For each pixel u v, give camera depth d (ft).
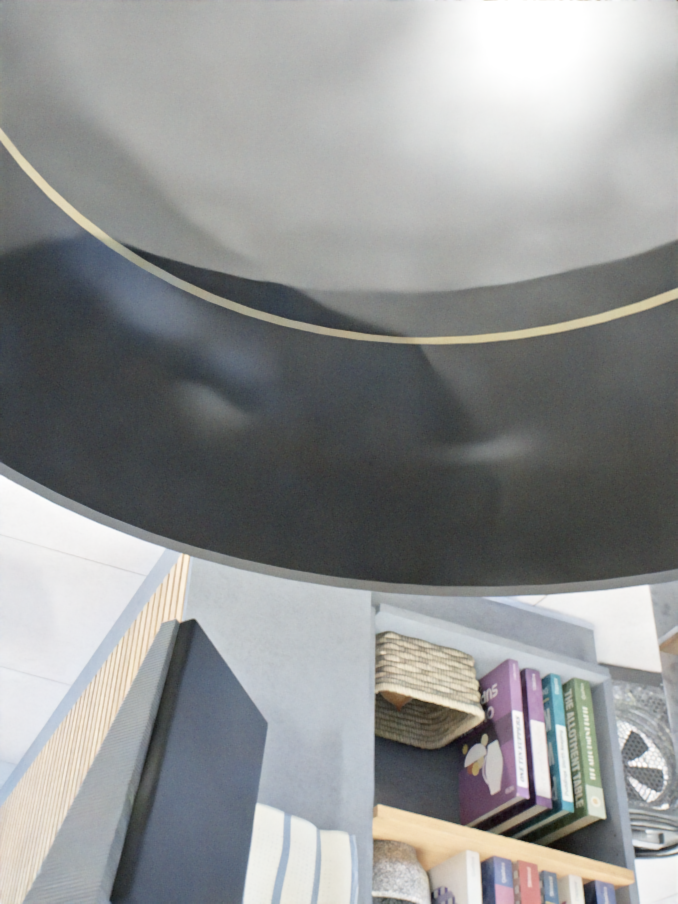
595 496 1.188
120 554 7.620
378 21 1.007
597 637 7.609
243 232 1.216
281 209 1.185
